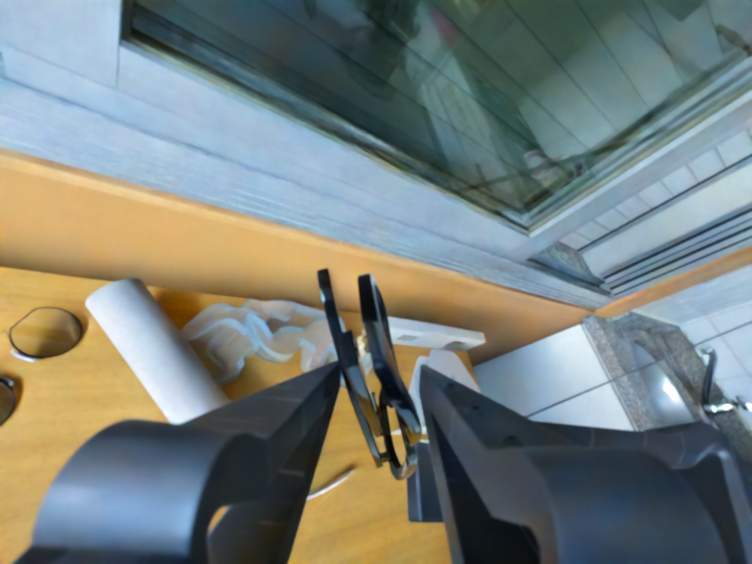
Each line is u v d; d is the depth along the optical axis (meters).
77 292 0.340
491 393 1.146
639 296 0.801
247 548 0.069
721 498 0.110
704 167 0.678
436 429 0.093
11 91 0.216
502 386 1.117
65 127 0.240
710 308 1.087
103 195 0.301
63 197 0.296
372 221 0.392
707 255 0.703
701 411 1.058
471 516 0.075
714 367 1.006
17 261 0.355
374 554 0.387
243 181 0.309
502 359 1.132
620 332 0.964
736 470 0.110
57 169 0.262
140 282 0.340
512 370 1.097
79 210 0.311
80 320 0.331
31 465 0.268
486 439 0.063
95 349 0.327
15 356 0.292
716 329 1.140
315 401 0.087
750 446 1.029
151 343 0.313
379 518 0.410
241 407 0.072
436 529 0.449
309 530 0.360
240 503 0.051
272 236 0.391
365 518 0.401
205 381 0.326
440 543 0.442
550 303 0.740
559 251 0.805
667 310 1.015
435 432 0.092
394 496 0.436
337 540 0.371
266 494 0.078
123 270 0.398
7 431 0.269
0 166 0.262
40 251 0.348
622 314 0.913
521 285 0.640
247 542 0.070
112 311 0.311
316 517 0.370
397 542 0.409
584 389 0.920
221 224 0.359
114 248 0.363
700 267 0.721
